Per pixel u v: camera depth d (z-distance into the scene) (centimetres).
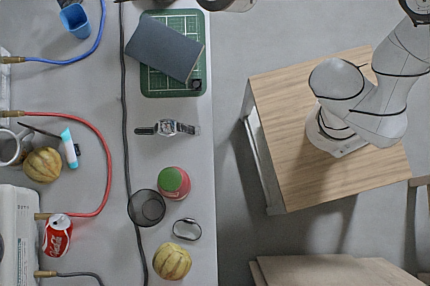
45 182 143.2
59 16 143.7
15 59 146.7
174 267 137.0
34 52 152.9
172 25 153.2
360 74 132.4
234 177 228.6
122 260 146.1
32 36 153.5
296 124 168.3
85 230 147.1
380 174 166.3
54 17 154.0
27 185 148.7
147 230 147.0
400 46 118.8
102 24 152.7
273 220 226.4
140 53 148.2
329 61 132.5
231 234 225.9
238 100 232.3
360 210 226.5
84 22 153.5
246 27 236.0
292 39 235.2
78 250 146.6
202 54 152.1
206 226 147.0
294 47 234.8
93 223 147.3
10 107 151.2
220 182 228.4
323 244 225.1
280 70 170.3
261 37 235.4
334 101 131.9
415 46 116.9
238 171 228.9
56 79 152.0
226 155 229.7
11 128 150.5
